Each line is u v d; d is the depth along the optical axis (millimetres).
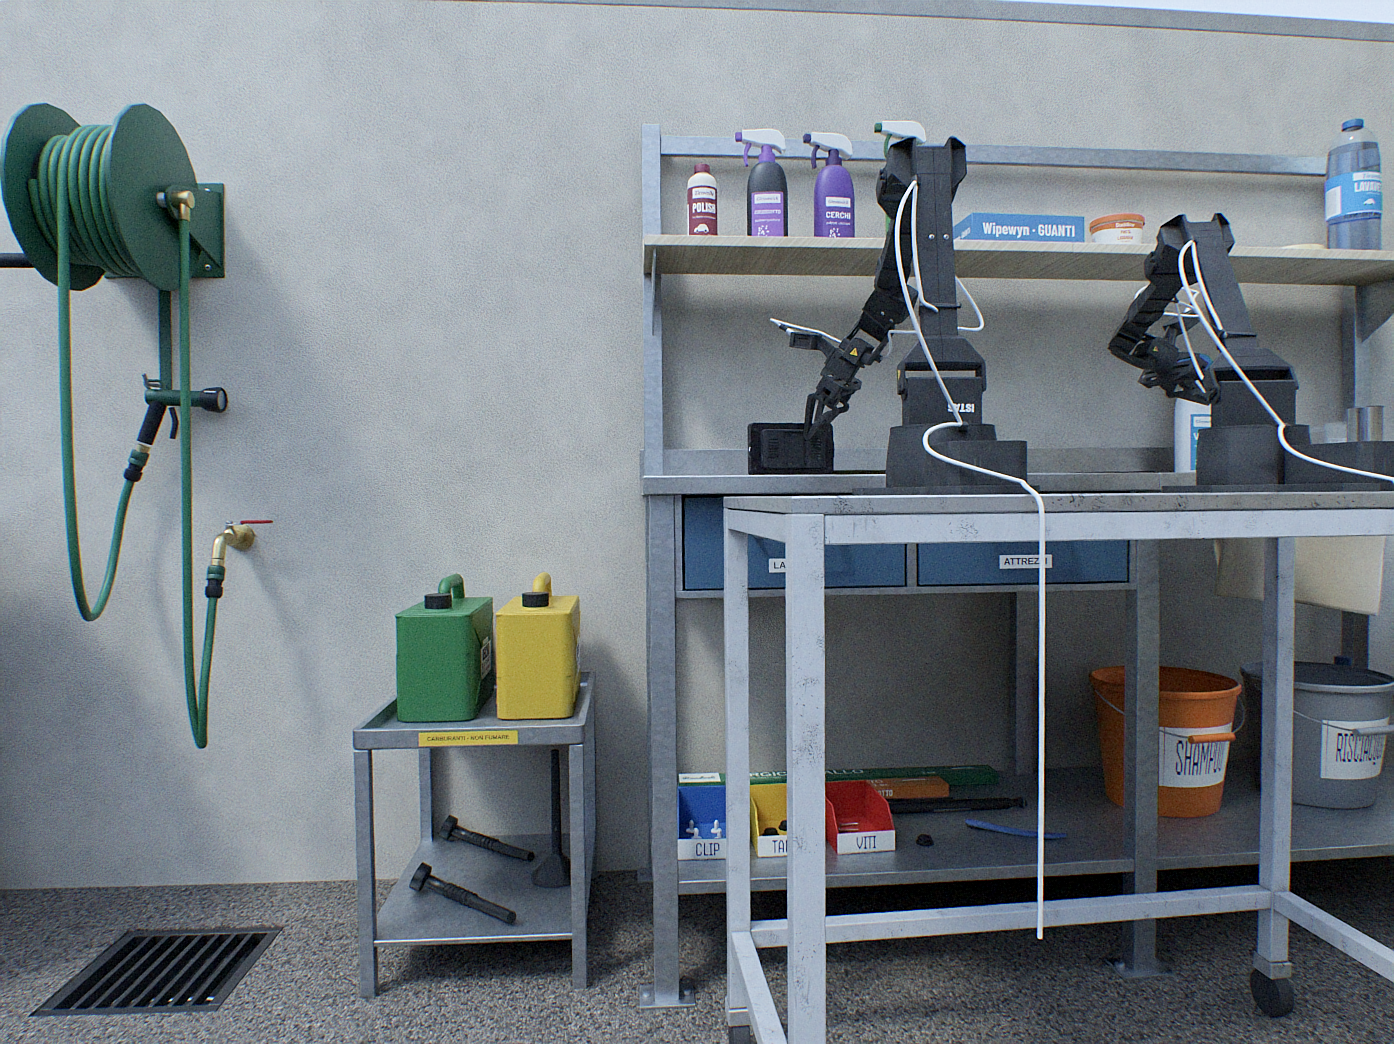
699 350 1961
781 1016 1406
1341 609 1420
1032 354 2023
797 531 820
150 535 1875
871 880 1474
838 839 1550
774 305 1973
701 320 1960
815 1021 832
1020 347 2020
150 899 1824
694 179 1776
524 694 1629
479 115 1913
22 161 1537
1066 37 2014
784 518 860
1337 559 1423
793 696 824
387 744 1454
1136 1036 1335
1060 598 2040
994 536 843
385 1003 1447
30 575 1857
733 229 1962
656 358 1900
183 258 1672
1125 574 1495
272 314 1887
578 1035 1359
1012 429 2022
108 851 1881
